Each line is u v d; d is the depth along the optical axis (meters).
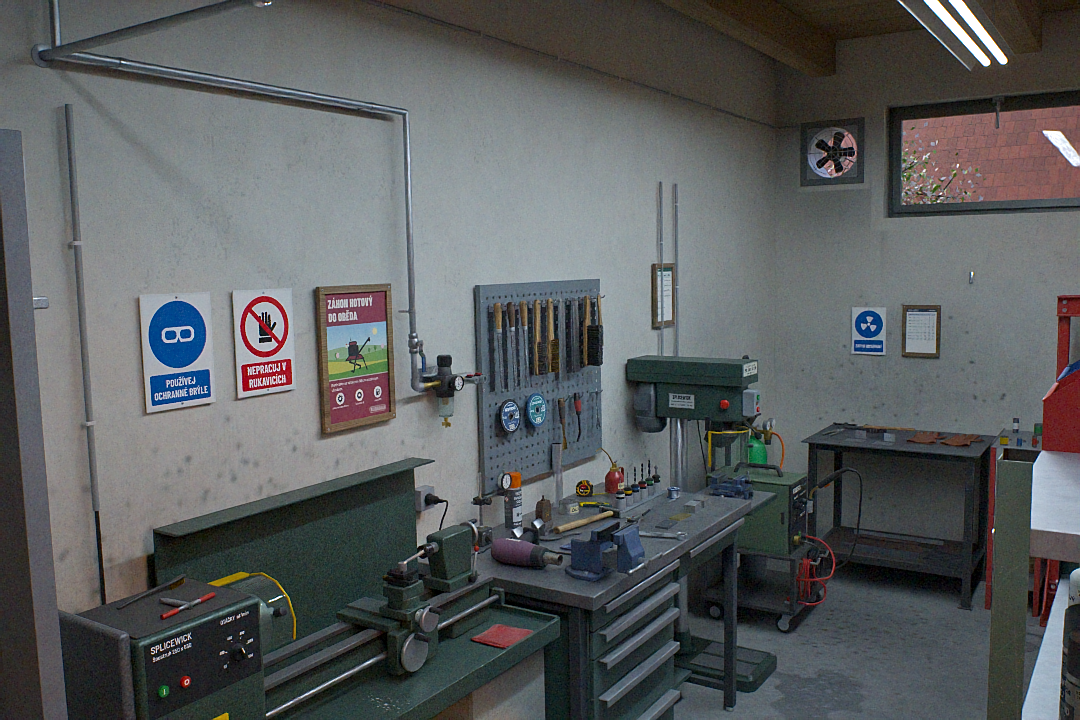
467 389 3.299
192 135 2.321
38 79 1.991
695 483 4.984
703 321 4.984
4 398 1.426
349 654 2.301
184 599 1.958
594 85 3.942
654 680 3.145
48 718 1.470
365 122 2.824
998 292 5.198
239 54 2.428
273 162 2.538
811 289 5.770
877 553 5.191
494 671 2.441
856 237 5.591
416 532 2.968
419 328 3.071
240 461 2.487
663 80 4.478
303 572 2.575
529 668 2.680
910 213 5.534
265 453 2.557
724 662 3.823
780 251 5.852
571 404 3.828
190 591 2.006
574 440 3.922
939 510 5.485
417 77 3.011
